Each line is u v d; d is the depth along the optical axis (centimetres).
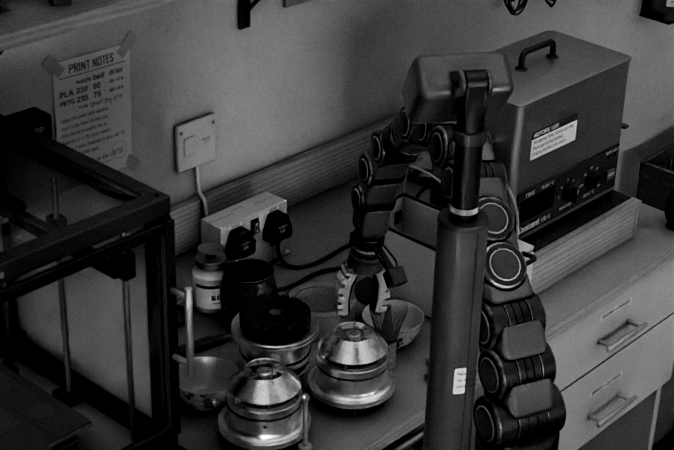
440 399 156.1
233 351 226.5
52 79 218.9
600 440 309.5
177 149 244.0
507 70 145.4
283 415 200.9
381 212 200.8
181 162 245.5
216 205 254.9
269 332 212.3
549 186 248.1
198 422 209.3
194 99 244.6
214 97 248.3
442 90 142.5
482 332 164.4
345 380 210.5
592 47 258.5
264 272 234.3
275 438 201.7
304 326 214.7
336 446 207.0
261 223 246.2
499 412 163.9
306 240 260.4
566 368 255.1
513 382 163.4
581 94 246.8
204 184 253.7
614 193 269.6
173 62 237.8
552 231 254.2
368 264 204.0
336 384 211.3
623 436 305.1
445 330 152.1
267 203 247.7
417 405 217.6
